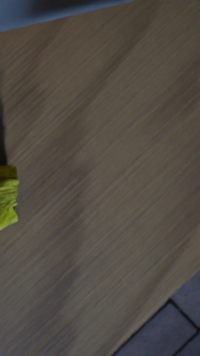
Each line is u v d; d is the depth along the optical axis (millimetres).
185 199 221
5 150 199
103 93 204
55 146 203
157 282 225
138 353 1315
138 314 226
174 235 223
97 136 207
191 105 214
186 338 1341
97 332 222
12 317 212
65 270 214
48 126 201
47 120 200
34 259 209
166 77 209
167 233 222
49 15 68
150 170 215
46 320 216
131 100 207
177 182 219
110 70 203
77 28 197
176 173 218
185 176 219
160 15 204
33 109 198
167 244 223
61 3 64
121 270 220
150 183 216
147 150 213
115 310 223
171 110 212
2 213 184
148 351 1321
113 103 206
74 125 203
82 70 200
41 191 205
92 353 224
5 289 209
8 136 198
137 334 1305
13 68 194
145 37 204
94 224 213
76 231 212
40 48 195
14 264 208
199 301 1332
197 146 218
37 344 217
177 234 223
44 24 194
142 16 202
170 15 205
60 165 205
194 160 219
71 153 205
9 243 206
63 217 209
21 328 213
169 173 217
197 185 221
